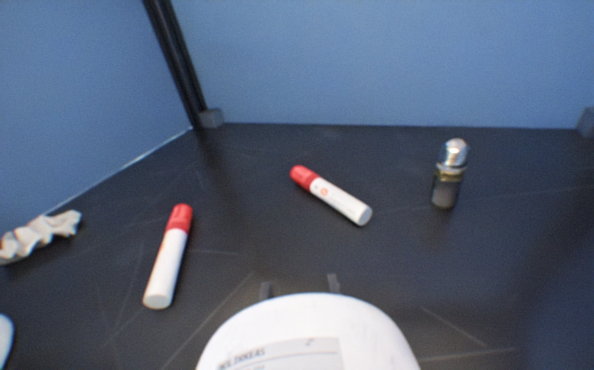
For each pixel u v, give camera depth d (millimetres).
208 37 559
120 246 334
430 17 401
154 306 247
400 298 226
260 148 516
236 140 567
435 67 436
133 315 249
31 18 385
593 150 359
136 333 233
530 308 204
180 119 647
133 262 307
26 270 322
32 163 405
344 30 455
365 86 496
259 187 401
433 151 416
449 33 404
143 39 539
